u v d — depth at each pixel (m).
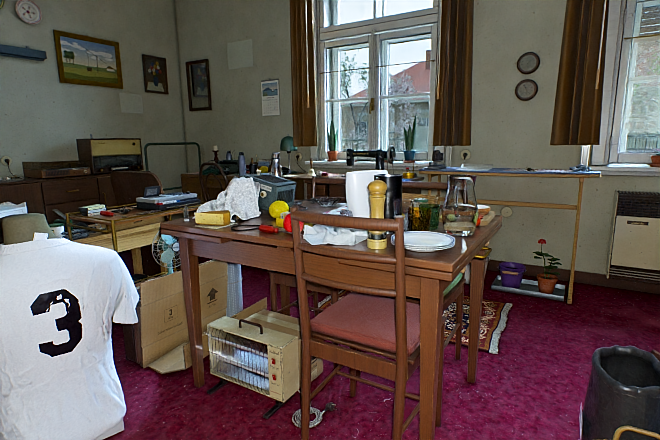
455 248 1.233
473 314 1.788
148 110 4.632
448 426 1.574
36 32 3.637
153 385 1.868
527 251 3.252
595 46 2.642
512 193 3.238
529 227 3.215
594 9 2.566
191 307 1.763
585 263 3.057
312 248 1.240
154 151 4.742
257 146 4.508
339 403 1.721
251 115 4.479
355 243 1.305
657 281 2.652
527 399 1.729
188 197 2.524
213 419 1.634
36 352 1.334
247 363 1.825
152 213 2.191
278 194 1.810
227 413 1.669
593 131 2.753
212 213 1.591
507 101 3.147
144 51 4.530
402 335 1.170
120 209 2.265
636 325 2.388
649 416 1.143
